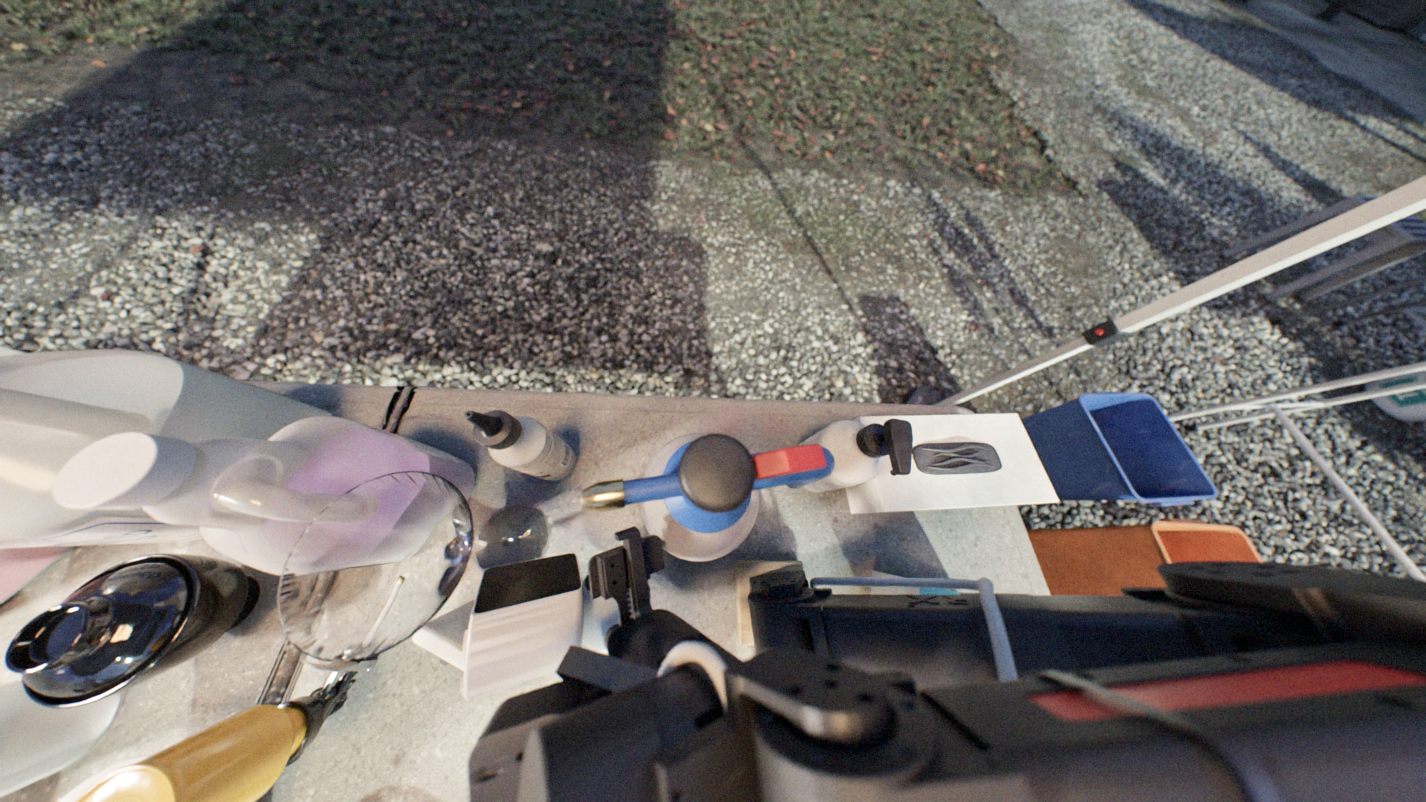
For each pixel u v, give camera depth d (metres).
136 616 0.255
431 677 0.323
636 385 1.285
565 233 1.588
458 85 2.053
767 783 0.096
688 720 0.125
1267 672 0.112
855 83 2.566
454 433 0.423
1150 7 4.253
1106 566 0.838
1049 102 2.744
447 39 2.238
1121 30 3.735
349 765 0.293
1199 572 0.169
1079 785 0.083
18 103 1.594
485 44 2.273
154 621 0.259
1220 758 0.084
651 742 0.115
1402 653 0.112
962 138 2.410
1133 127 2.701
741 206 1.790
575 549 0.382
